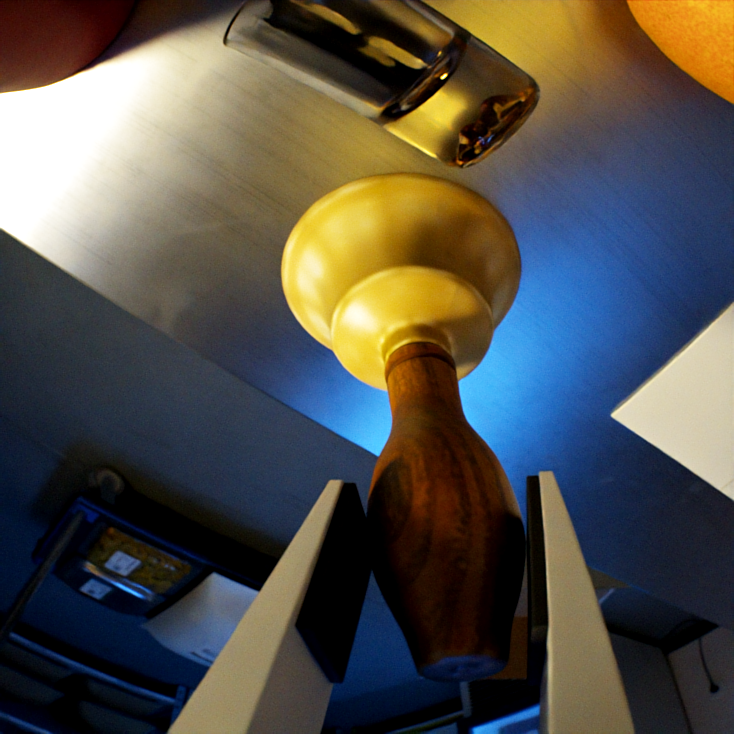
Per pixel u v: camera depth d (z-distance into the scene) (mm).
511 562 79
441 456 95
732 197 185
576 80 165
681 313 214
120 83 164
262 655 59
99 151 178
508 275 195
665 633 2000
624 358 225
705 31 109
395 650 1935
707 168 180
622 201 189
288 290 202
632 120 172
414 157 182
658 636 2010
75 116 170
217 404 1287
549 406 238
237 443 1349
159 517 1507
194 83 166
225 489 1436
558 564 66
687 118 170
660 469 261
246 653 59
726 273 203
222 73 165
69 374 1243
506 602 74
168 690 2288
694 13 106
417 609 74
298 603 68
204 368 1234
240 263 203
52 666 1903
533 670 65
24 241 195
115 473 1398
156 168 183
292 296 202
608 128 174
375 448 250
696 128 172
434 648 68
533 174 185
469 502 85
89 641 2019
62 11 110
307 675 66
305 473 1401
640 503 275
